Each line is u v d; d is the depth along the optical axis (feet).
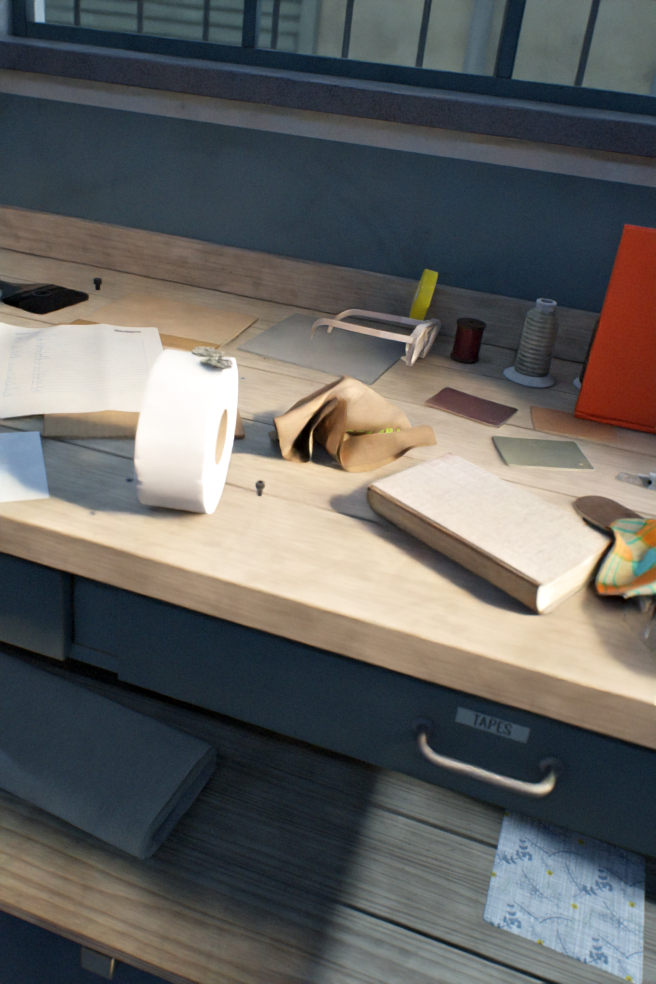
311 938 3.598
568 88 4.206
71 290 4.379
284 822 4.097
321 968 3.489
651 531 2.637
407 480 2.716
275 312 4.486
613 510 2.909
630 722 2.132
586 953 3.645
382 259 4.423
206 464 2.429
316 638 2.353
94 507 2.645
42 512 2.593
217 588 2.399
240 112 4.373
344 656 2.481
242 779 4.300
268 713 2.661
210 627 2.605
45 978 4.121
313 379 3.720
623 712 2.128
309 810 4.171
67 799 3.894
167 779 4.001
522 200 4.093
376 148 4.221
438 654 2.242
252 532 2.602
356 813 4.181
